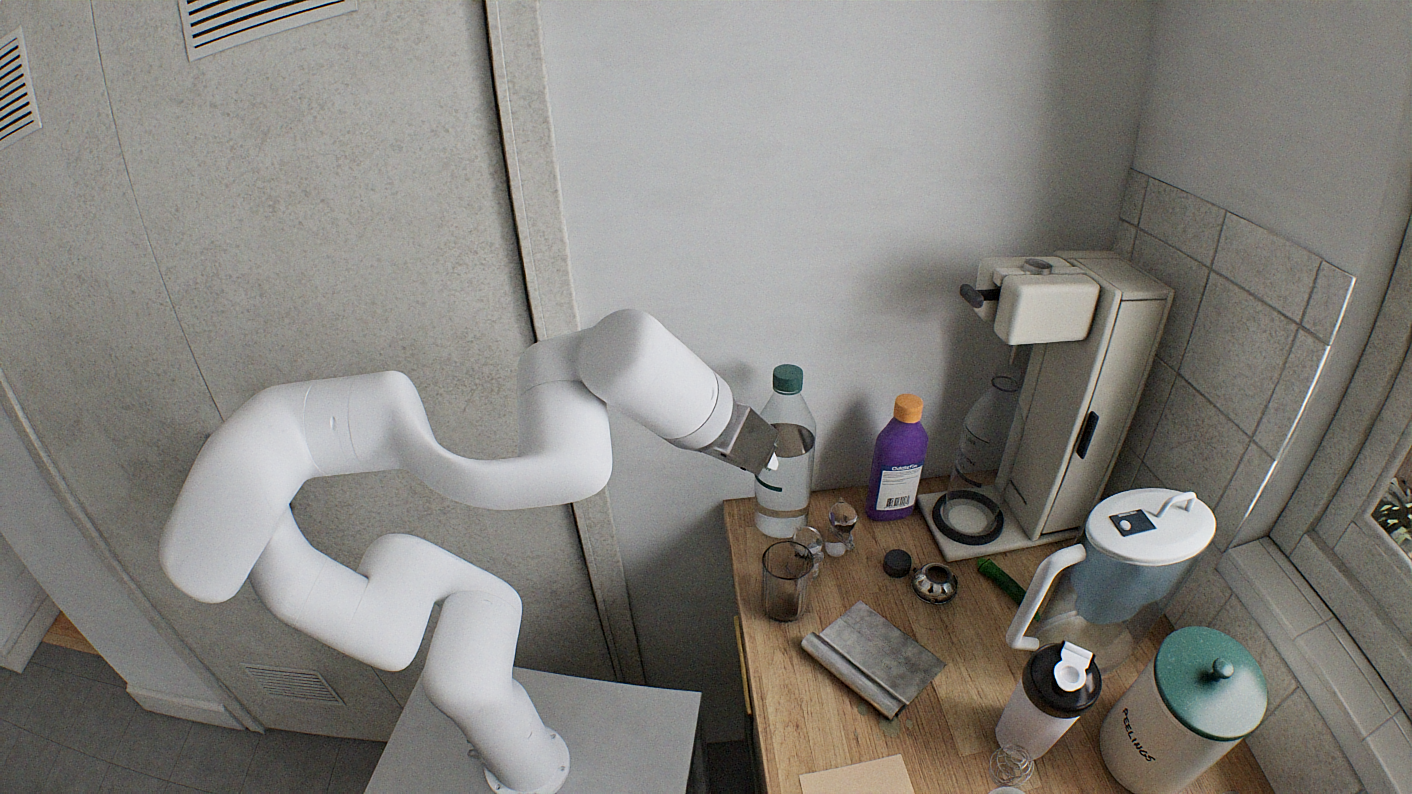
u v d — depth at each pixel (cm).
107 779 112.5
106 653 122.7
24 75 48.9
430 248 72.8
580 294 77.9
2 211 58.6
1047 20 61.6
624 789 71.6
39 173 57.4
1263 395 52.6
